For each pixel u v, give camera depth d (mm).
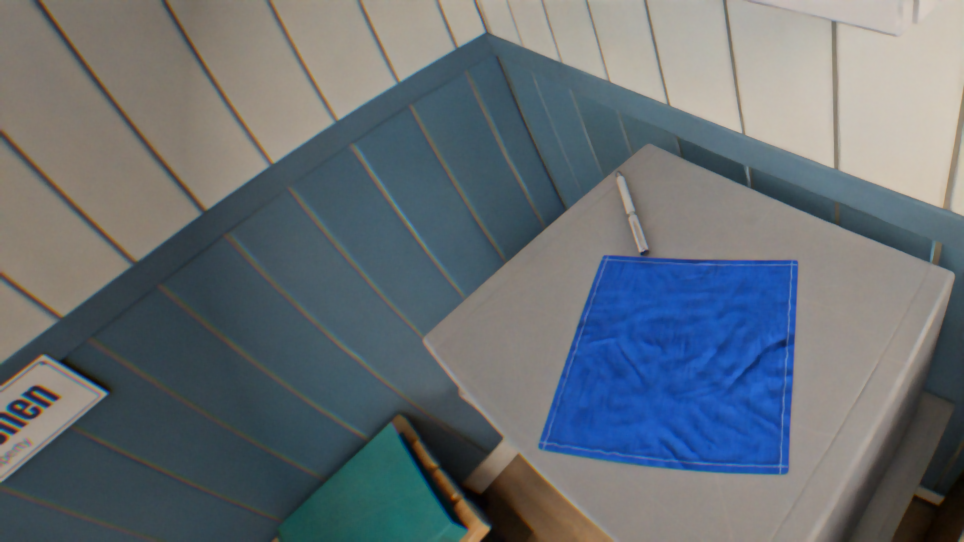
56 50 249
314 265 604
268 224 527
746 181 640
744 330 435
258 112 491
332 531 534
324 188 606
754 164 598
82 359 288
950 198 486
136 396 347
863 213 561
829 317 449
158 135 369
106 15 291
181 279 411
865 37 429
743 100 553
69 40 260
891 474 630
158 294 381
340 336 657
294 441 575
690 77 578
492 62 852
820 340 430
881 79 446
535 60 755
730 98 563
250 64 468
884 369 408
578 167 920
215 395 453
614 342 417
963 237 495
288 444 564
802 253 507
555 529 966
